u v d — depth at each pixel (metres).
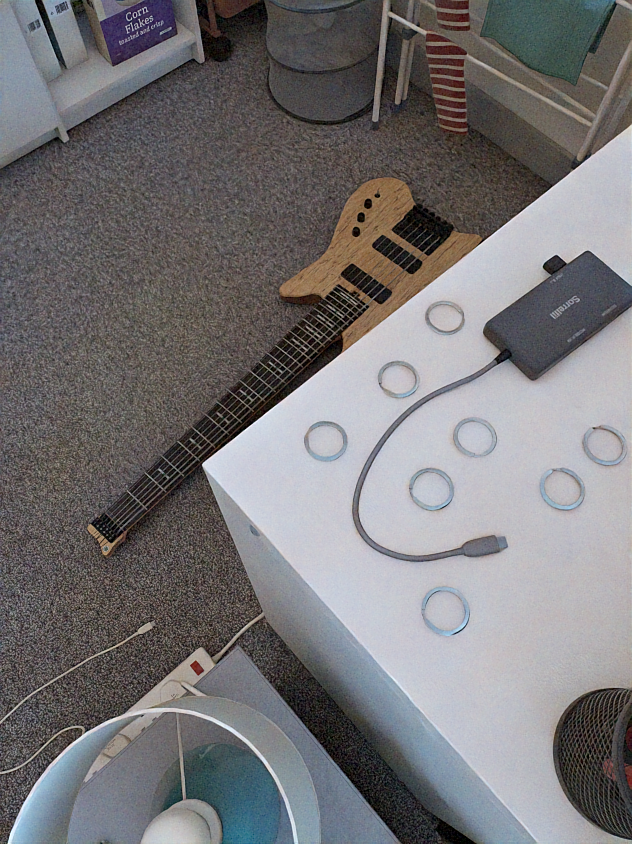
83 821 0.632
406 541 0.468
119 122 1.691
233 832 0.517
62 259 1.516
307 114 1.700
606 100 1.217
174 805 0.465
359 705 0.773
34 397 1.373
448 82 1.417
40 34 1.532
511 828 0.441
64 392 1.378
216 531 1.259
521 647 0.439
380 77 1.547
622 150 0.620
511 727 0.419
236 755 0.587
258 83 1.751
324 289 1.433
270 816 0.566
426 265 1.460
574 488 0.484
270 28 1.667
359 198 1.536
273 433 0.501
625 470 0.490
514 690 0.428
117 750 1.049
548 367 0.509
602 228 0.582
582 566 0.461
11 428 1.344
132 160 1.639
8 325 1.443
